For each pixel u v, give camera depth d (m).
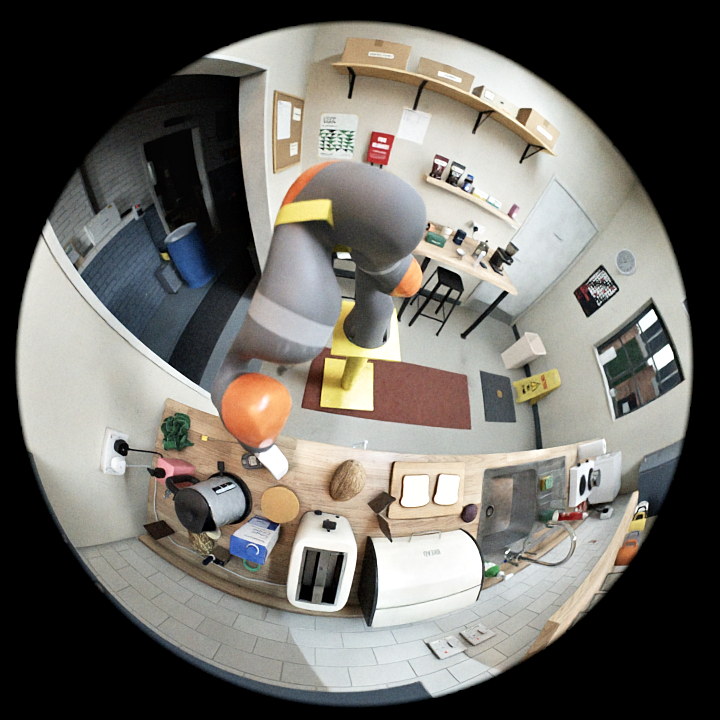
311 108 0.622
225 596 0.228
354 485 0.473
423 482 0.553
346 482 0.472
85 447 0.143
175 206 3.263
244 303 1.890
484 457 0.646
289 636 0.152
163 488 0.400
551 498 0.564
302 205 0.200
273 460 0.409
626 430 0.481
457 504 0.535
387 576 0.318
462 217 1.364
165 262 1.518
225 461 0.514
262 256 1.355
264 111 0.374
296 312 0.225
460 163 0.908
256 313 0.228
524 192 0.879
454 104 0.434
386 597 0.266
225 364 0.297
